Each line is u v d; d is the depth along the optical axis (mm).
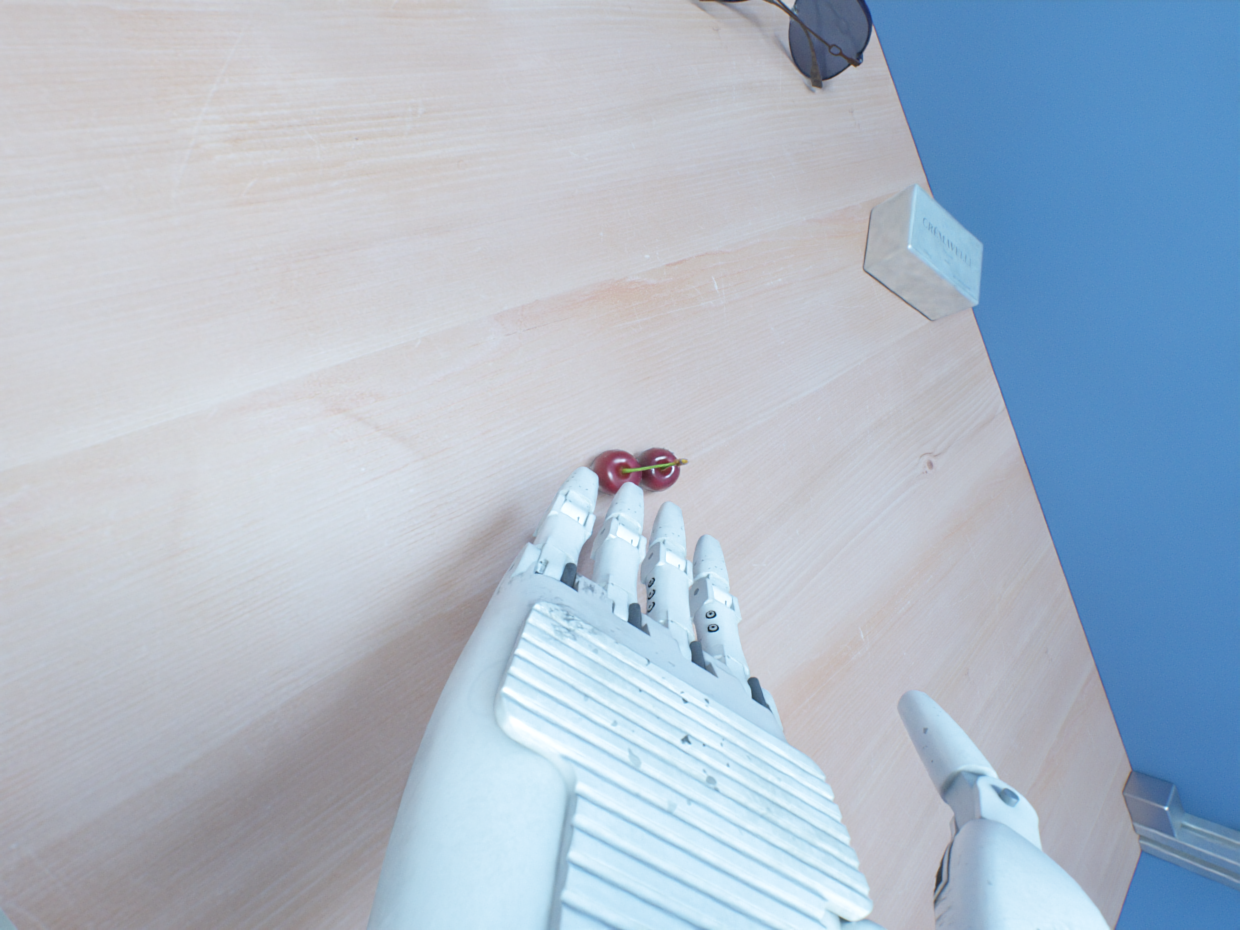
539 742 66
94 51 189
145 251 191
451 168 252
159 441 187
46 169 179
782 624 331
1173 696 505
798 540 346
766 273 356
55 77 183
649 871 60
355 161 230
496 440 250
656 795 70
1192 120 342
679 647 120
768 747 97
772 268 360
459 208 252
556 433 266
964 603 438
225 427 197
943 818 394
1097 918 87
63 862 165
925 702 138
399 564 223
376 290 229
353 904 203
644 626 121
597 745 72
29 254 175
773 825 80
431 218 245
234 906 185
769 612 327
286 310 211
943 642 417
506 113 270
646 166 313
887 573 390
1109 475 466
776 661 325
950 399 459
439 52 255
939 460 441
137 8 197
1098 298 419
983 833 98
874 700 368
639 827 64
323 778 202
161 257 193
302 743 200
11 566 166
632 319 297
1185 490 429
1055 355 458
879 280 419
